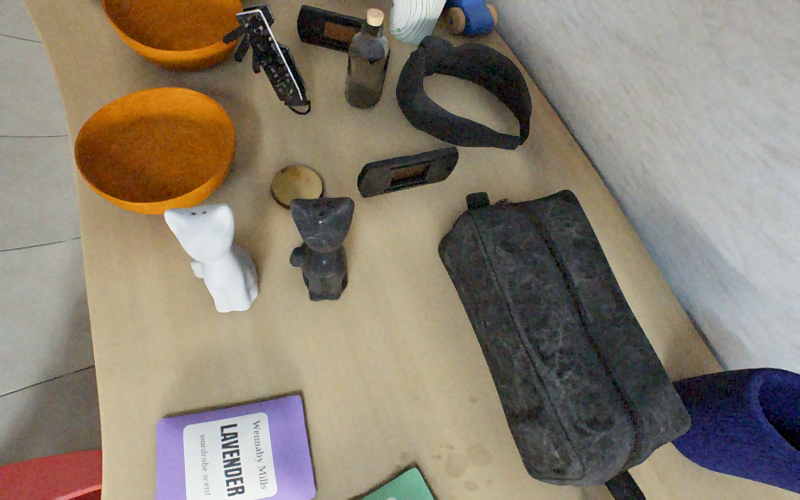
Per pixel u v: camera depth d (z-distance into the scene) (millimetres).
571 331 274
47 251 1140
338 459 291
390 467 295
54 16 418
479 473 304
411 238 382
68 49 404
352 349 327
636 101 411
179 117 359
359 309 343
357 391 314
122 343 296
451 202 410
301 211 251
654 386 262
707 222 376
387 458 297
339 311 339
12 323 1050
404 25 481
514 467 310
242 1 487
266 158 391
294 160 396
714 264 380
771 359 365
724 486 335
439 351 340
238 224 356
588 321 283
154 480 263
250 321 322
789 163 319
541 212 316
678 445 334
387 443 302
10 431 962
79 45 409
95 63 404
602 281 297
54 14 419
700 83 351
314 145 409
